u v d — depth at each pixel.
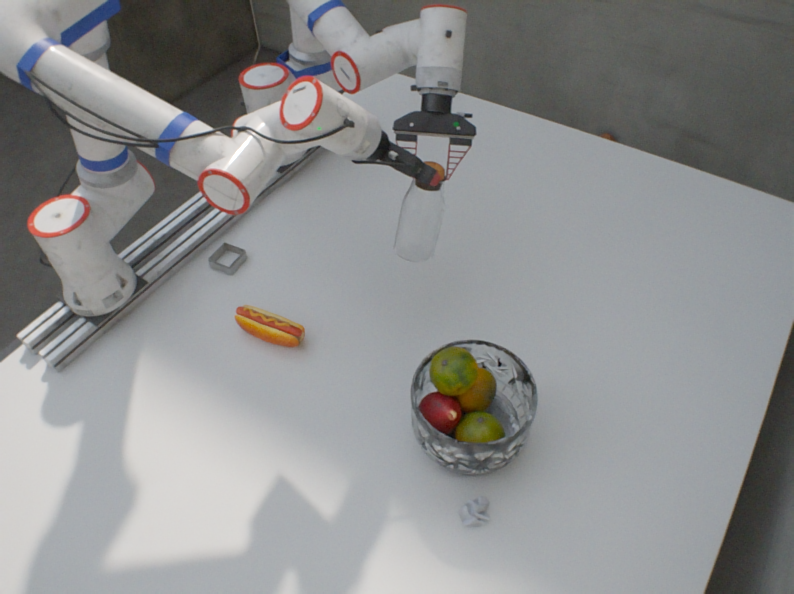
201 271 1.366
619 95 2.631
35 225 1.107
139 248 1.368
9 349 1.247
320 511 0.991
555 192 1.488
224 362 1.198
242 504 1.004
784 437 1.235
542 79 2.793
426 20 1.022
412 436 1.074
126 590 0.916
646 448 1.035
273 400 1.136
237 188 0.827
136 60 3.015
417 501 0.995
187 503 1.009
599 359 1.161
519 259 1.344
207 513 0.996
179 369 1.191
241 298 1.307
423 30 1.029
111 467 1.057
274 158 0.880
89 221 1.127
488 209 1.457
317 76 1.463
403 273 1.333
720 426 1.053
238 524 0.982
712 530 0.934
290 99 0.852
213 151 0.831
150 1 2.941
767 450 1.319
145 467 1.055
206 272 1.363
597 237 1.379
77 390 1.168
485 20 2.755
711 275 1.287
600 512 0.966
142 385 1.170
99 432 1.105
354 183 1.546
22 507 1.011
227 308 1.290
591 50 2.568
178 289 1.333
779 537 0.989
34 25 0.823
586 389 1.119
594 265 1.322
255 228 1.452
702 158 2.601
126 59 2.964
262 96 1.402
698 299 1.246
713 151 2.552
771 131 2.355
